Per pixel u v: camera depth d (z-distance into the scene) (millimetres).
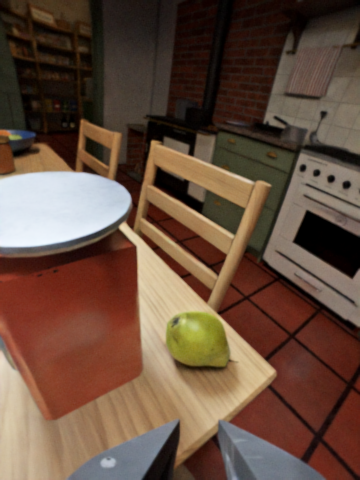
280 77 1804
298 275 1484
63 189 201
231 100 2228
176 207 663
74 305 175
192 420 228
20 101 2367
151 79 3124
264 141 1524
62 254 167
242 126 1680
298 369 1103
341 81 1495
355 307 1254
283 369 1097
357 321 1285
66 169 825
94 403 230
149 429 217
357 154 1471
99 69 2681
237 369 284
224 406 244
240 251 533
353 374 1105
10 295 142
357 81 1432
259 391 266
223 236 558
